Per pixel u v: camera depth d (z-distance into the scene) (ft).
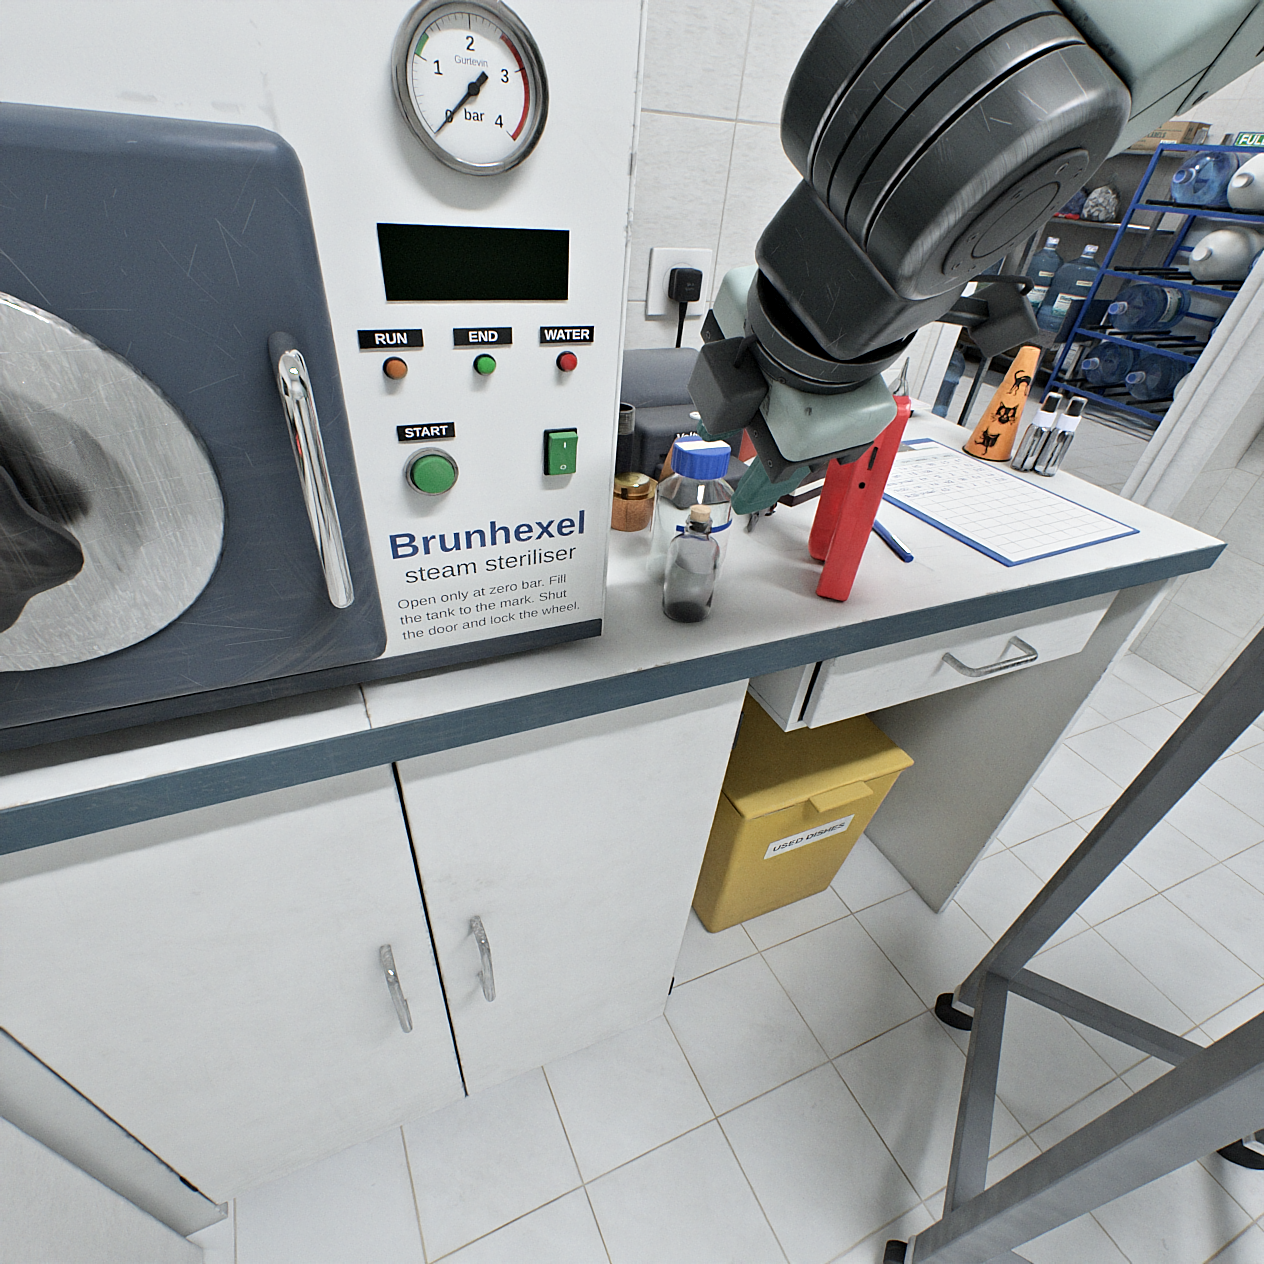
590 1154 3.228
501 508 1.403
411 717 1.506
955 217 0.625
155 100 0.853
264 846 1.654
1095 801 5.339
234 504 1.062
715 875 3.838
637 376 2.547
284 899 1.801
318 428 0.930
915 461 3.013
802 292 0.860
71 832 1.313
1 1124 1.721
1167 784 2.477
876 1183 3.227
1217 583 6.283
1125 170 14.105
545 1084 3.452
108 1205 2.126
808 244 0.831
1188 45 0.597
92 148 0.769
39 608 1.004
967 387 15.286
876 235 0.690
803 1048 3.691
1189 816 5.289
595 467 1.433
